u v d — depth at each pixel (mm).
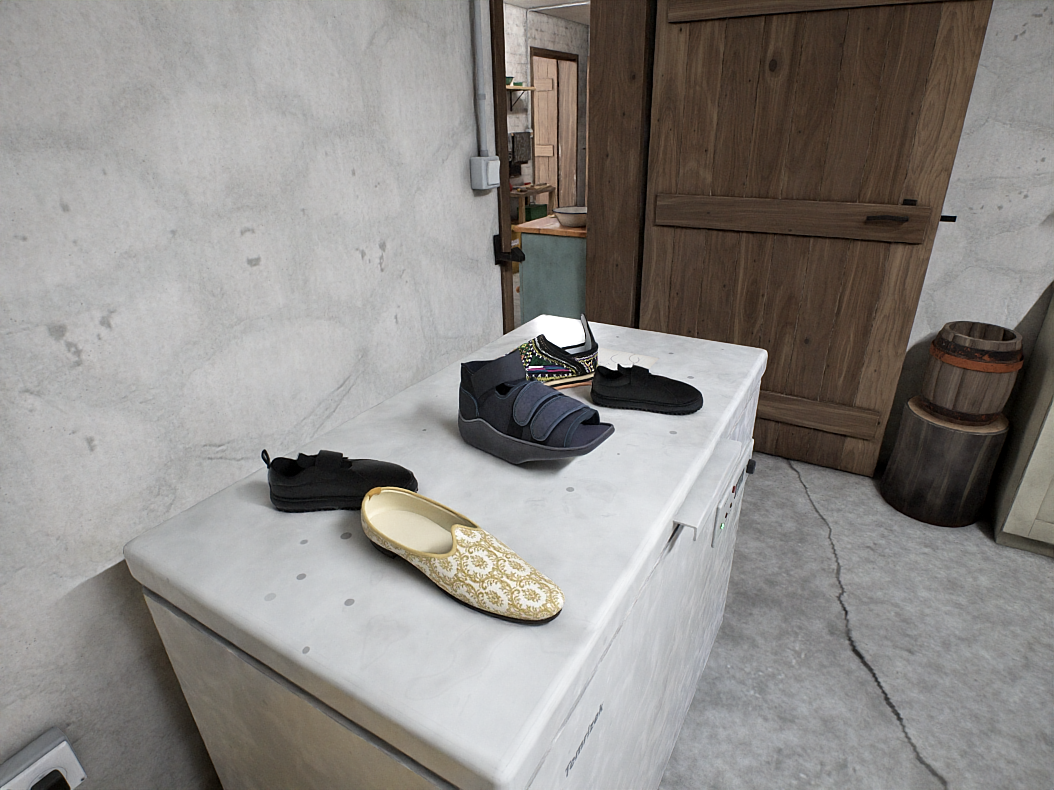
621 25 2157
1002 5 1733
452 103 1334
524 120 5803
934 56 1768
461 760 488
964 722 1396
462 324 1539
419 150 1273
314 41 999
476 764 481
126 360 841
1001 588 1791
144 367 866
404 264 1309
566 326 1481
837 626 1676
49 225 730
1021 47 1745
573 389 1137
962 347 1879
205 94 863
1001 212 1918
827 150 2001
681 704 1269
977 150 1889
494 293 1643
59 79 707
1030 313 1979
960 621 1679
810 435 2406
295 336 1091
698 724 1414
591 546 719
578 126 6772
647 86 2277
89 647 877
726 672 1546
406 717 518
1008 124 1828
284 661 597
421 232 1335
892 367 2157
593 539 731
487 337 1659
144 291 848
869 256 2059
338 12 1030
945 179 1870
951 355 1906
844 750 1344
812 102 1969
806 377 2325
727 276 2329
